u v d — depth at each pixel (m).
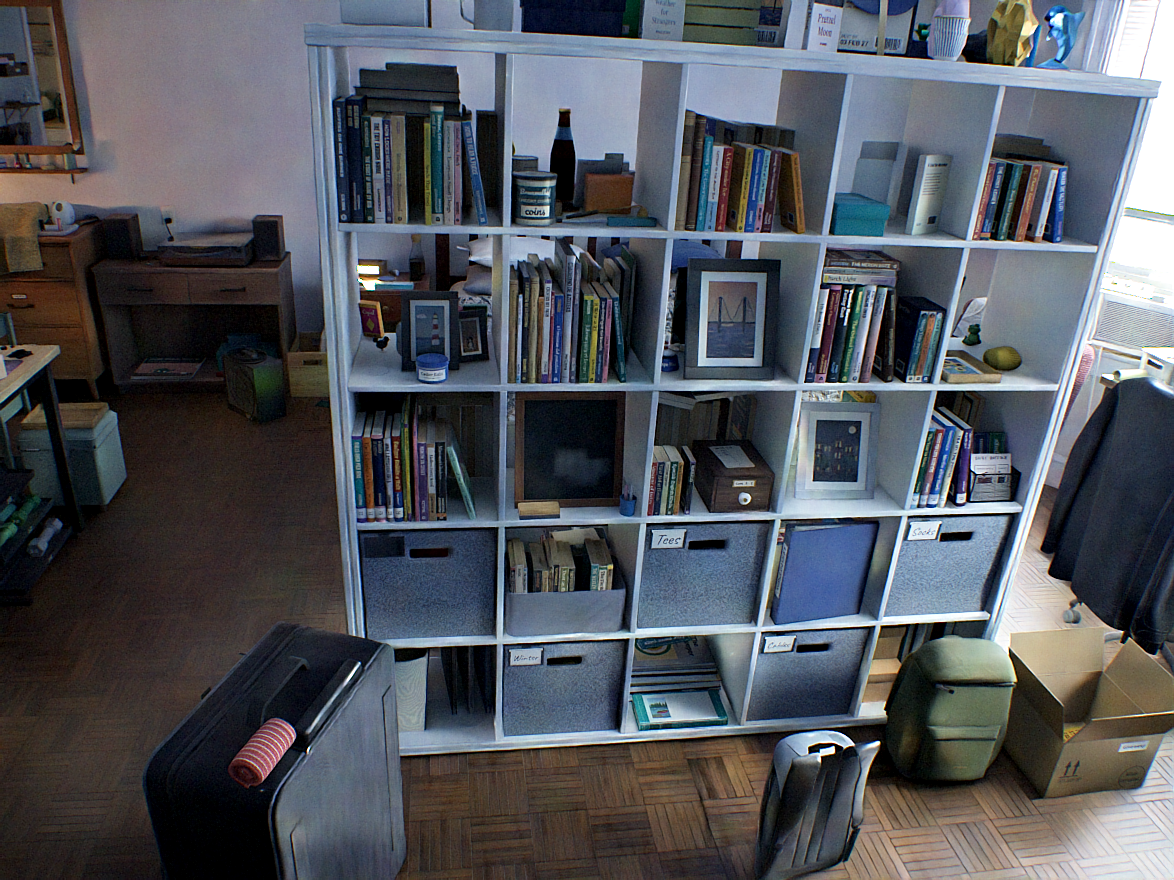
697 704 2.543
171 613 2.910
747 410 2.360
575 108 4.641
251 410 4.339
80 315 4.285
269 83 4.379
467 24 4.394
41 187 4.426
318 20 4.289
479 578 2.191
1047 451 2.249
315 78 1.641
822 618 2.408
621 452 2.169
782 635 2.400
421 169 1.995
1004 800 2.341
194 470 3.856
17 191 4.417
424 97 1.891
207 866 1.488
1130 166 1.944
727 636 2.612
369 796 1.771
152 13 4.169
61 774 2.251
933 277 2.107
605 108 4.662
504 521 2.113
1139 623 2.508
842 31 1.952
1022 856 2.171
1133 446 2.551
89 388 4.653
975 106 1.917
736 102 4.742
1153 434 2.472
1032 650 2.512
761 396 2.305
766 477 2.179
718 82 4.684
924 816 2.281
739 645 2.504
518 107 4.599
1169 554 2.386
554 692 2.380
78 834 2.084
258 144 4.494
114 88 4.284
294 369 4.619
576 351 1.963
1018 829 2.250
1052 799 2.349
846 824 2.056
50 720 2.425
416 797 2.261
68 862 2.010
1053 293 2.184
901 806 2.310
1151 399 2.460
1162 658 2.950
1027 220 1.978
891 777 2.405
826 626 2.394
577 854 2.126
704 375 2.050
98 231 4.461
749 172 1.845
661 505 2.165
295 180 4.596
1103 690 2.547
